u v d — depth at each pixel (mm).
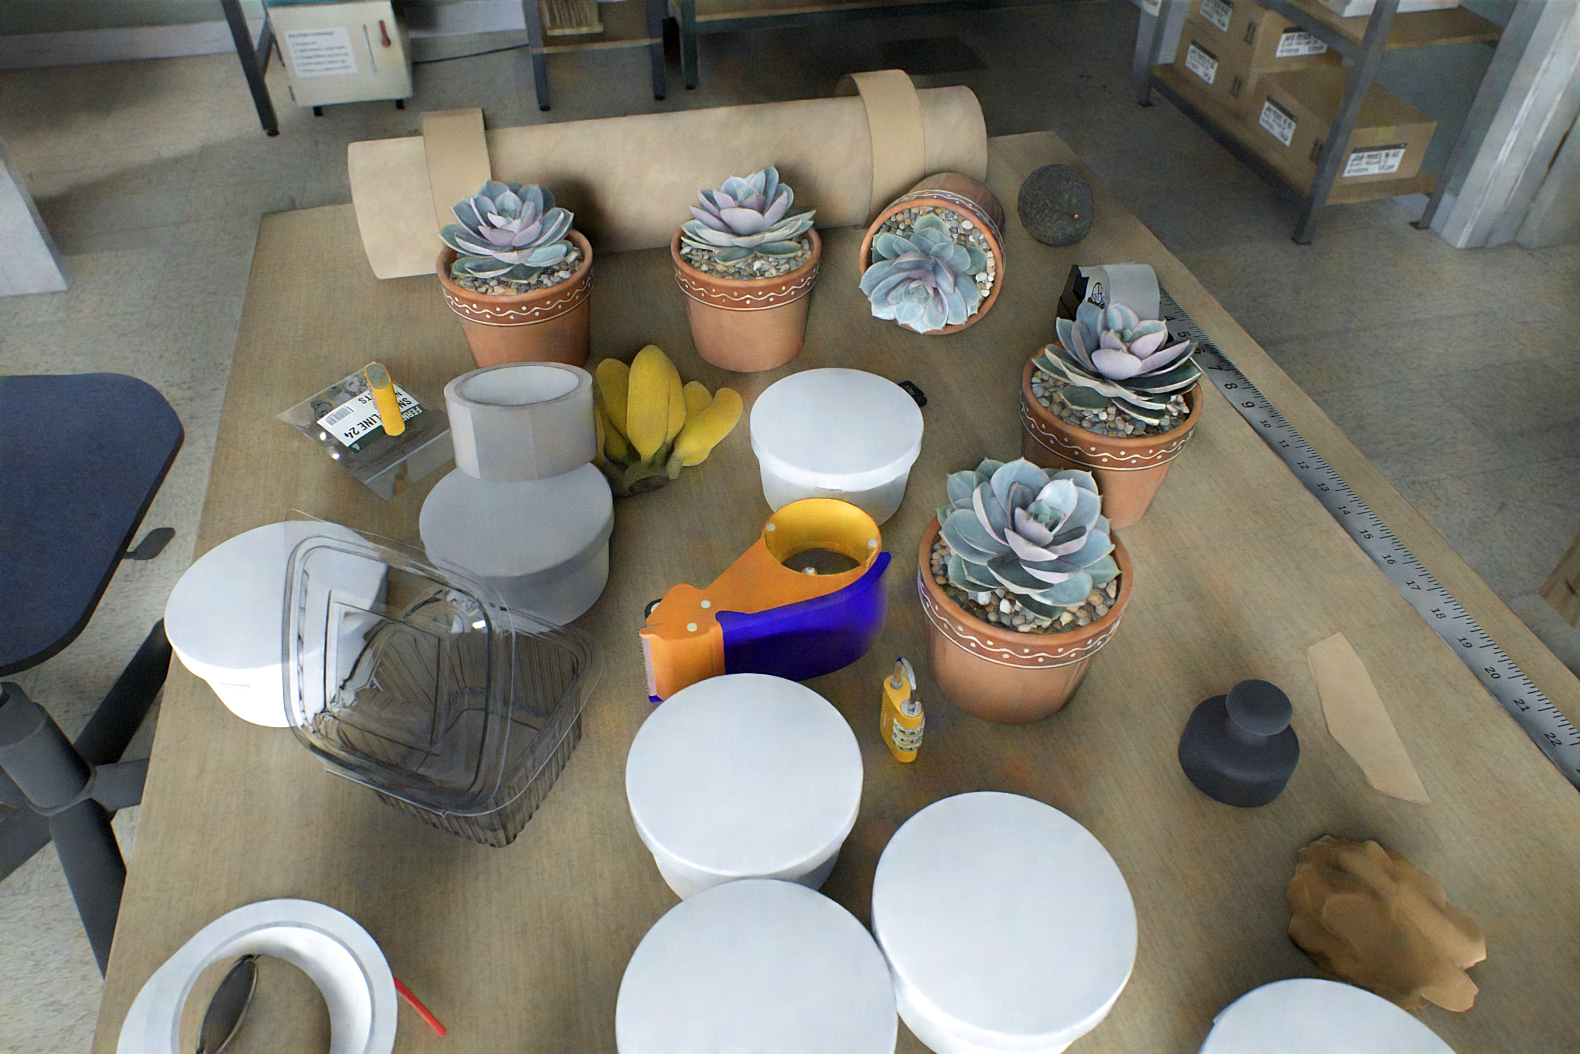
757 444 744
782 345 898
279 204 2967
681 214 987
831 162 994
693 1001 469
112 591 1949
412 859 592
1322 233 2886
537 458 694
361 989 494
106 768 1497
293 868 588
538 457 694
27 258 2571
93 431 1251
